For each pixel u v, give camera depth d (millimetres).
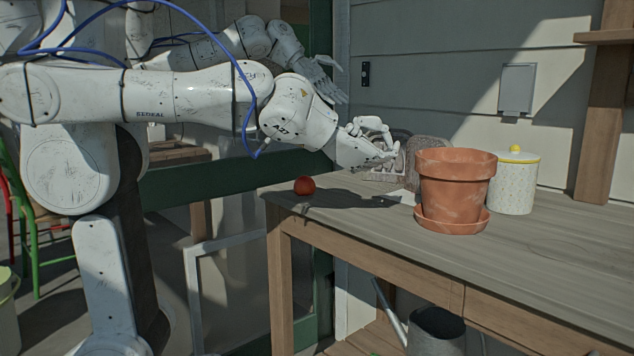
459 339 1158
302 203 972
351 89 1550
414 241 749
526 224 828
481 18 1129
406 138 1107
